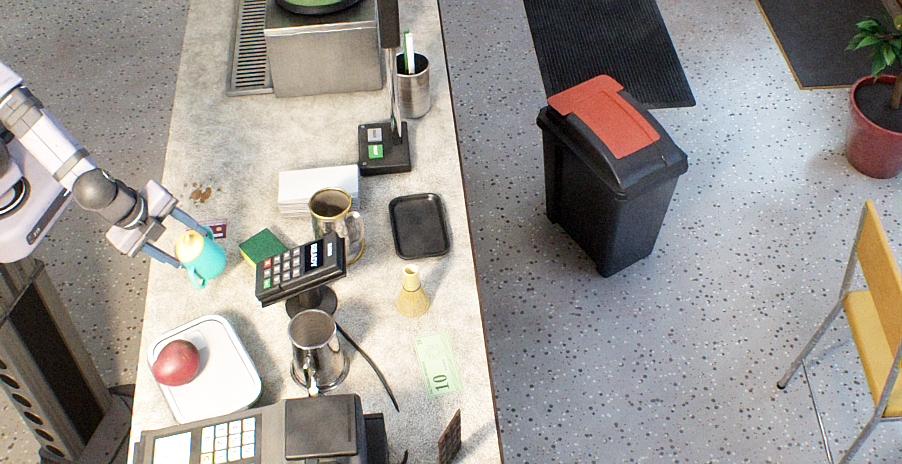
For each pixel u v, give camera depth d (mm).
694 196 3393
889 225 3304
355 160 2162
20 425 2791
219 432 1520
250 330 1864
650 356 2961
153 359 1730
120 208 1607
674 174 2865
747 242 3255
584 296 3111
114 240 1660
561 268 3186
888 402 2286
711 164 3495
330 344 1718
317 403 1509
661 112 3675
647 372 2923
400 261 1975
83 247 3248
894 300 2114
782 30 4009
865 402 2841
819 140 3580
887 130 3236
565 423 2812
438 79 2339
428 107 2254
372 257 1982
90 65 3885
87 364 2505
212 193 2099
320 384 1770
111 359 2951
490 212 3345
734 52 3915
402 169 2123
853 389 2872
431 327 1869
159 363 1657
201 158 2170
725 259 3208
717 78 3807
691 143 3566
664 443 2765
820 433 2776
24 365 2231
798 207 3359
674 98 3716
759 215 3334
